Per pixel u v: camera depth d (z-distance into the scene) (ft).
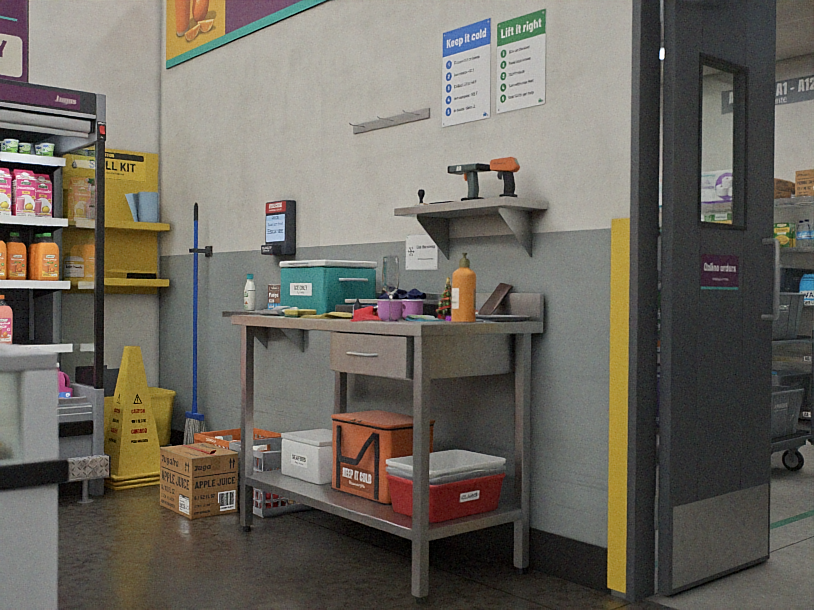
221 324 16.366
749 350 10.547
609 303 9.704
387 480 10.458
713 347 10.041
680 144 9.574
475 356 10.014
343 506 10.361
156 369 18.372
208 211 16.759
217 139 16.494
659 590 9.617
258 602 9.332
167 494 13.333
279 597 9.490
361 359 9.934
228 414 16.160
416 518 9.307
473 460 10.657
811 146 23.345
